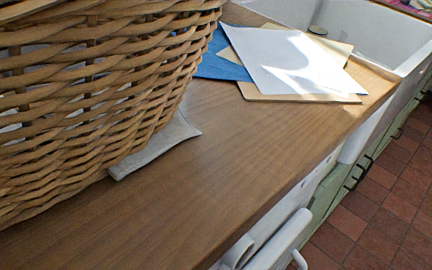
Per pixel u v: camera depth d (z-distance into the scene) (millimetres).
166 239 314
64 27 190
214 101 515
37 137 231
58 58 201
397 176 1925
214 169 397
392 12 1189
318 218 1232
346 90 604
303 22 1334
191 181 375
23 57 180
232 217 346
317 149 461
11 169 242
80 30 197
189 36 293
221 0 343
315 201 879
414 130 2357
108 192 345
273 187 390
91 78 231
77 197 335
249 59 640
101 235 306
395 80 688
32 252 283
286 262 792
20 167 245
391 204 1734
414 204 1762
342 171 977
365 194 1761
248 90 550
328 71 655
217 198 362
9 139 212
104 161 350
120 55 241
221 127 465
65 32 192
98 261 287
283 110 527
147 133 373
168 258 299
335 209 1642
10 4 164
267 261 619
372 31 1259
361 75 679
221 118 482
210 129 457
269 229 633
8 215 282
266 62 642
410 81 887
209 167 398
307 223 715
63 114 237
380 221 1629
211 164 402
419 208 1746
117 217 324
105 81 240
